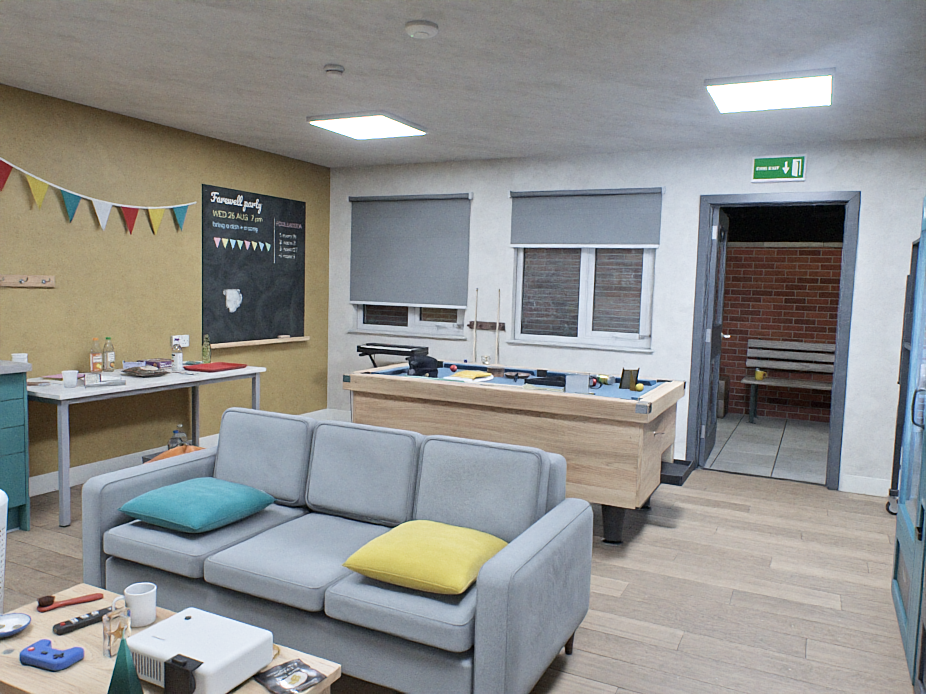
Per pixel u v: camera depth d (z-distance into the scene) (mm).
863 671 2704
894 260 4950
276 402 6498
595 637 2905
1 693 1806
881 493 5062
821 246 7779
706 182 5459
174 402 5463
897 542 3188
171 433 5457
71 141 4589
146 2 2862
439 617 2138
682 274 5580
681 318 5604
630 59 3394
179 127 5280
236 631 1803
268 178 6218
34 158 4384
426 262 6556
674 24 2929
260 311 6220
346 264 6965
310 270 6807
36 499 4439
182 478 3129
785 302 7997
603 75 3664
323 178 6892
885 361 5012
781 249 7985
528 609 2133
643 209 5665
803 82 3554
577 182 5902
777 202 5252
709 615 3132
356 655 2292
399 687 2226
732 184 5379
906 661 2645
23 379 3824
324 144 5778
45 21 3115
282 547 2622
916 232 4883
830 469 5194
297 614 2397
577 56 3374
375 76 3805
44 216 4463
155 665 1694
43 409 4538
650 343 5792
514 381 4578
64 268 4603
